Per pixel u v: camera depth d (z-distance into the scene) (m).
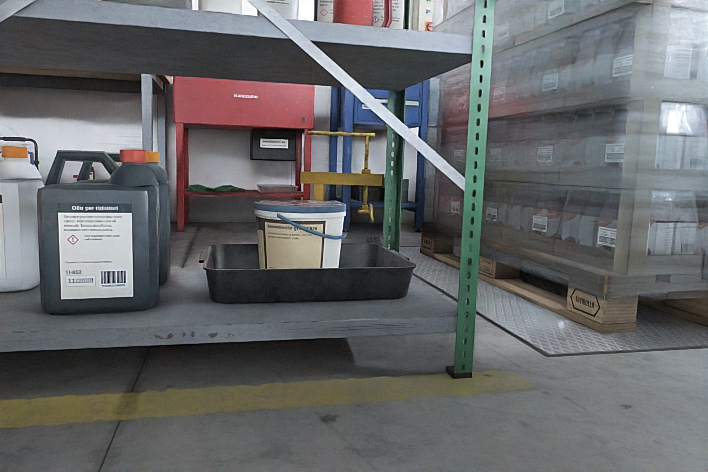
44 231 0.895
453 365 1.040
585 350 1.191
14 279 1.055
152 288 0.965
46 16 0.782
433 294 1.156
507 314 1.466
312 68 1.123
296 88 2.951
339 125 3.446
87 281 0.916
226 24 0.839
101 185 0.919
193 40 0.895
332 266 1.130
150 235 0.950
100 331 0.855
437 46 0.920
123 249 0.927
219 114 2.877
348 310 1.007
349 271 1.057
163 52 1.005
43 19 0.788
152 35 0.868
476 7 0.922
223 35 0.853
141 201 0.931
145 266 0.948
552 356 1.144
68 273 0.906
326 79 1.264
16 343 0.830
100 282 0.923
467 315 1.000
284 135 3.146
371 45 0.895
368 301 1.079
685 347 1.232
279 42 0.890
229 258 1.309
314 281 1.047
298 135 3.383
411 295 1.140
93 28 0.834
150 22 0.814
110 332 0.859
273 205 1.072
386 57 0.985
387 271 1.075
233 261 1.311
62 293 0.908
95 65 1.172
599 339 1.272
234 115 2.895
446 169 0.949
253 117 2.919
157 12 0.815
